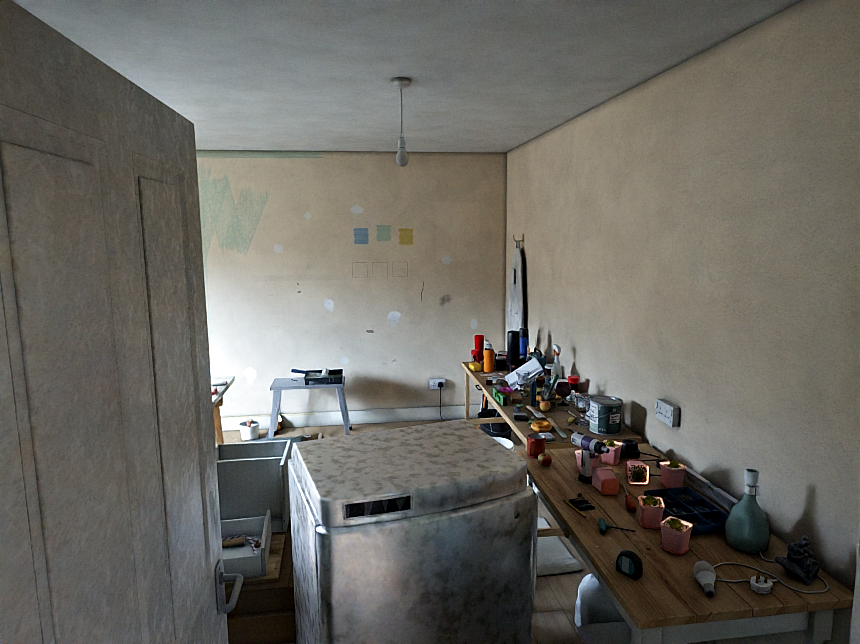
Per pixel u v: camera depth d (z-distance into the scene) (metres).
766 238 1.979
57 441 0.632
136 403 0.855
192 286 1.167
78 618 0.667
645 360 2.833
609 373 3.242
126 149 0.844
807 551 1.686
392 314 5.320
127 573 0.810
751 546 1.825
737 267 2.133
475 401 5.548
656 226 2.695
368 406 5.415
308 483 1.935
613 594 1.805
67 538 0.647
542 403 3.247
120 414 0.811
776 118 1.917
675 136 2.516
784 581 1.690
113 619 0.760
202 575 1.187
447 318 5.396
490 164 5.246
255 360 5.214
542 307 4.372
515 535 1.959
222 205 4.989
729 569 1.752
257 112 3.390
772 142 1.938
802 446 1.844
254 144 4.624
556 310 4.069
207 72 2.535
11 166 0.561
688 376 2.469
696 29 2.041
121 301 0.811
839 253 1.683
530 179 4.576
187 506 1.098
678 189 2.504
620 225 3.057
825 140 1.721
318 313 5.230
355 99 3.078
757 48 1.996
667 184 2.590
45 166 0.623
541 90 2.915
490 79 2.694
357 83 2.746
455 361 5.465
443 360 5.448
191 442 1.136
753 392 2.066
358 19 1.917
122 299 0.814
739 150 2.104
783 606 1.583
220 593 1.299
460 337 5.438
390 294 5.293
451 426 2.384
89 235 0.723
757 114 2.005
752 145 2.035
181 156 1.116
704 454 2.370
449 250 5.307
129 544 0.830
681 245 2.493
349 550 1.742
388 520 1.794
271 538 2.872
